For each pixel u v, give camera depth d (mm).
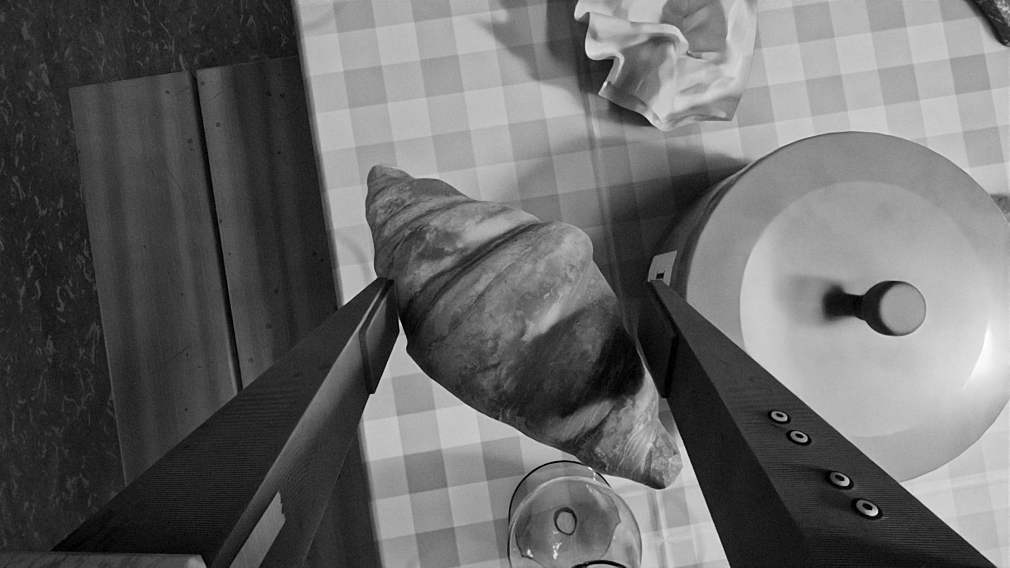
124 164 620
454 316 137
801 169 259
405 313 157
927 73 344
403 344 328
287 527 89
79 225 1057
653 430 142
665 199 336
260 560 79
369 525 618
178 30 1074
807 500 77
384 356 145
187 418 615
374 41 333
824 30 342
